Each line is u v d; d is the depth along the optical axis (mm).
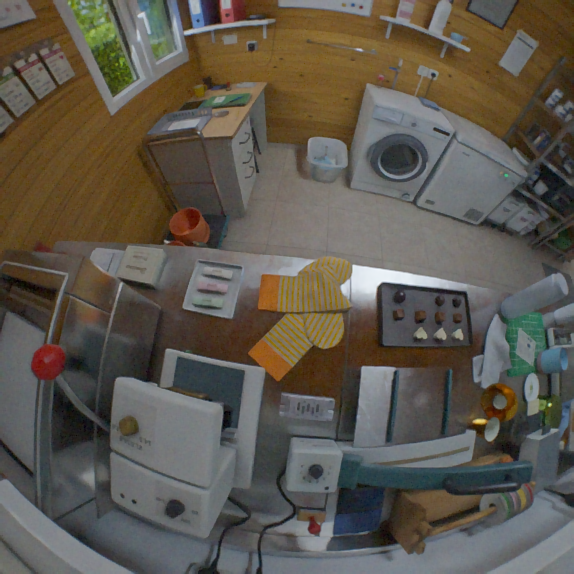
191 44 903
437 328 472
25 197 373
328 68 1152
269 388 428
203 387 378
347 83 1252
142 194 1106
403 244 1620
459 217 1701
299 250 1568
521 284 1544
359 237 1624
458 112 1171
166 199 1385
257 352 450
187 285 502
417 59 890
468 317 476
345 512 314
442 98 1117
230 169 1213
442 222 1735
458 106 1119
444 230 1702
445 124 1005
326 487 279
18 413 163
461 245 1656
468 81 876
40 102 281
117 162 816
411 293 503
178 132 839
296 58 1098
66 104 385
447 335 466
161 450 189
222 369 393
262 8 707
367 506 316
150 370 427
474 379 424
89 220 741
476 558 135
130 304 349
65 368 190
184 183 1186
